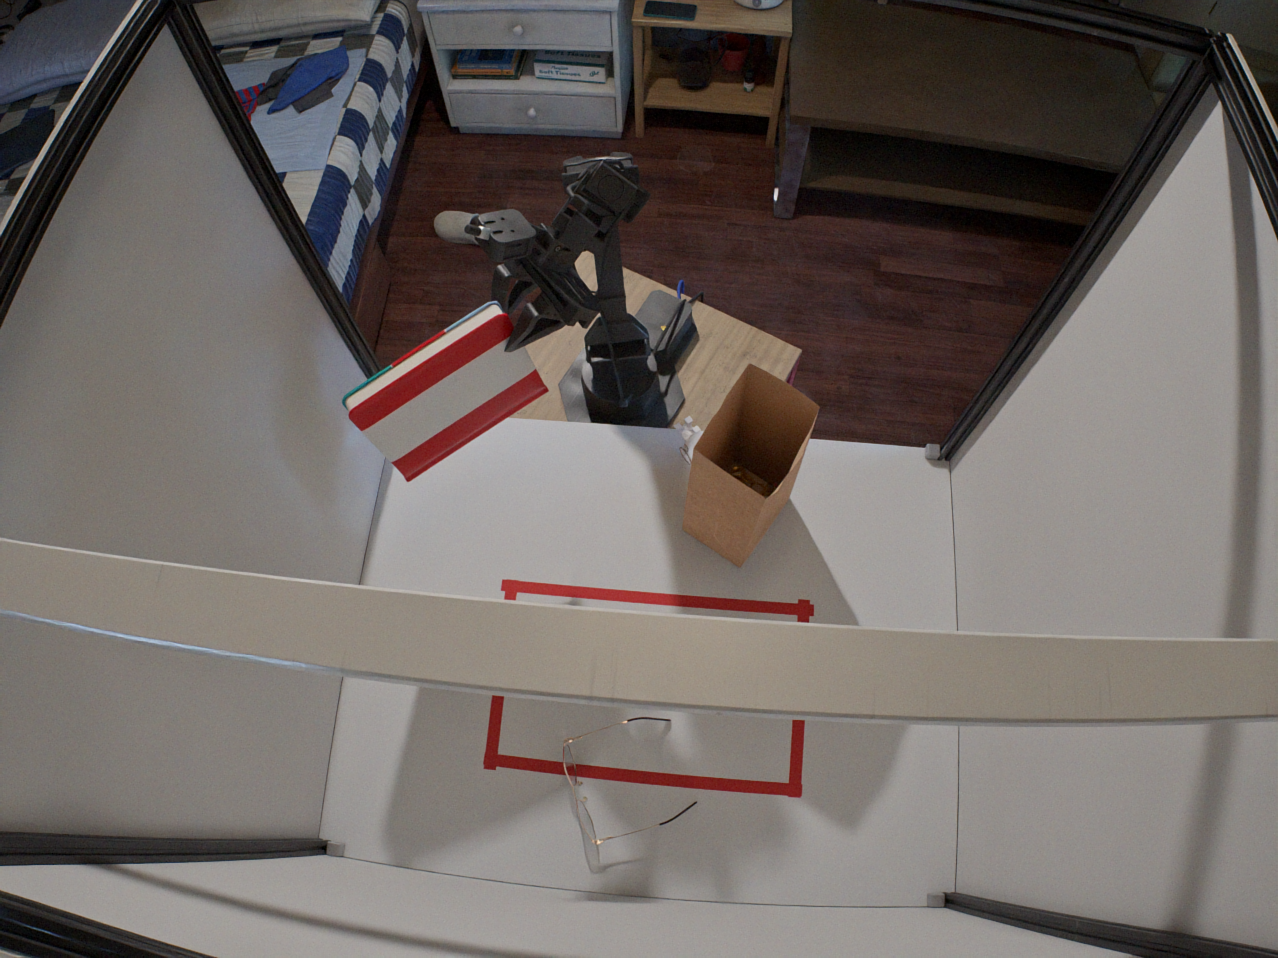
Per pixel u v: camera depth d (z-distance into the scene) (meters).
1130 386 0.676
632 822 1.018
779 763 1.045
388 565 1.154
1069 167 2.417
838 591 1.133
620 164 0.968
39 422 0.487
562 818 1.021
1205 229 0.548
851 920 0.832
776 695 0.302
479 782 1.038
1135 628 0.638
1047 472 0.853
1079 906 0.650
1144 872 0.557
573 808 1.026
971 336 2.348
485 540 1.167
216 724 0.754
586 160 1.105
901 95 2.145
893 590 1.132
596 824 1.018
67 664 0.526
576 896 0.924
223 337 0.733
